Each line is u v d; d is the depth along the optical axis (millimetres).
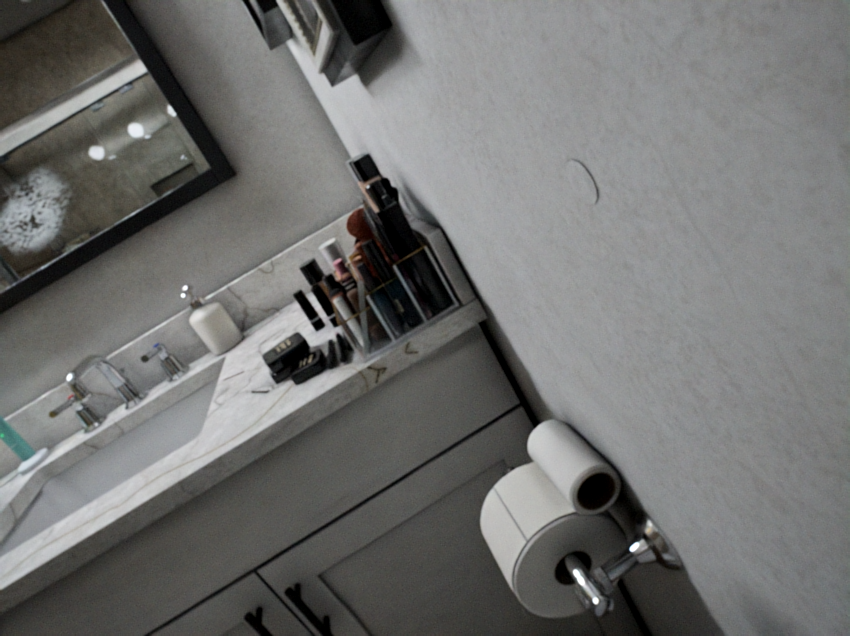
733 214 173
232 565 743
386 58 450
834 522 216
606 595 478
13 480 1054
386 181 705
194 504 705
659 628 835
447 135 415
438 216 627
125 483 731
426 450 765
